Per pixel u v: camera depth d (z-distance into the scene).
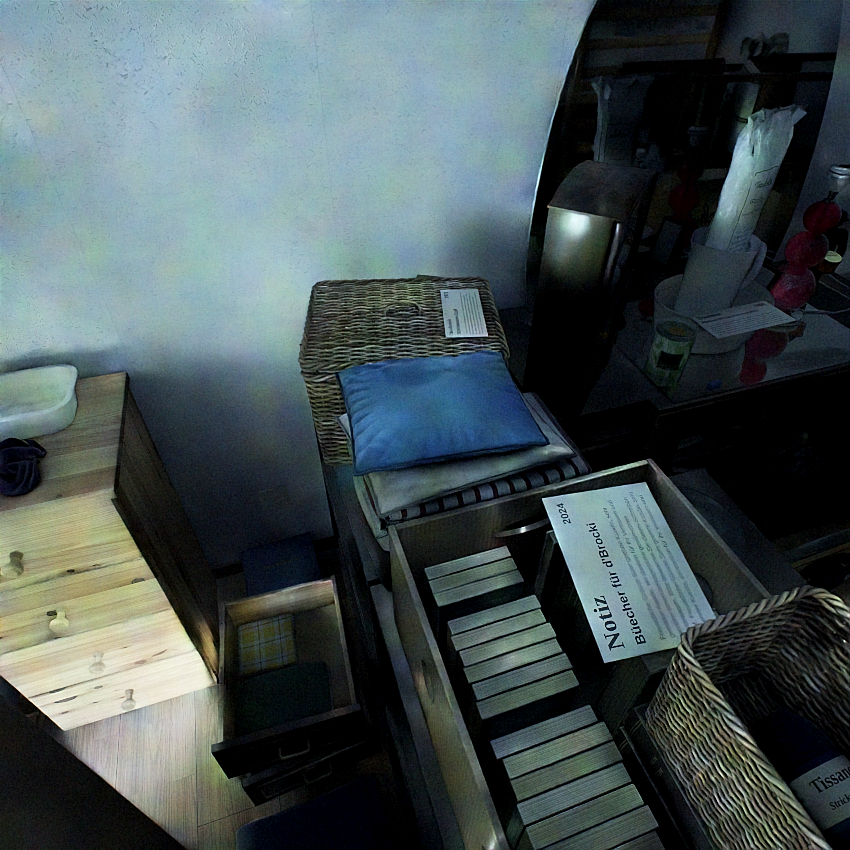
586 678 0.796
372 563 0.947
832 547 1.593
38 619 1.239
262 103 1.099
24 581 1.155
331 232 1.307
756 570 1.065
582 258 0.986
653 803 0.577
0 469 1.059
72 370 1.223
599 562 0.687
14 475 1.085
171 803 1.459
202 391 1.470
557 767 0.552
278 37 1.040
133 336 1.317
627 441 1.352
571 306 1.051
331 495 1.595
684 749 0.511
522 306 1.574
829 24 1.326
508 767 0.552
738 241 1.270
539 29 1.170
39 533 1.088
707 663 0.546
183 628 1.423
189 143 1.104
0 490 1.033
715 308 1.347
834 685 0.524
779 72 1.358
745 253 1.244
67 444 1.159
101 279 1.214
